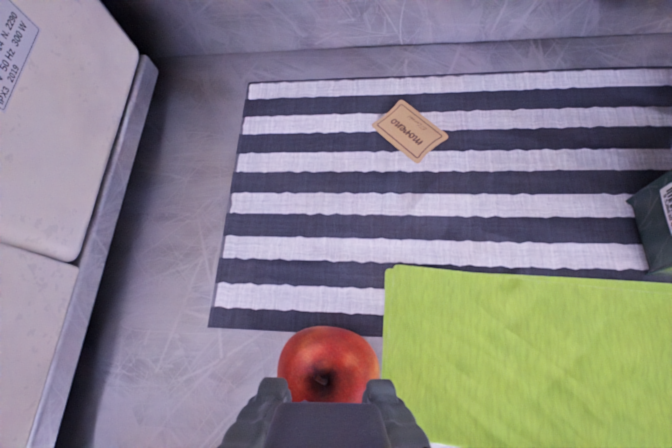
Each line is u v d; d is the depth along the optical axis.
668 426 0.254
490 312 0.292
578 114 0.346
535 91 0.360
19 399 0.251
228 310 0.320
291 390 0.238
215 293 0.327
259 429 0.170
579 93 0.354
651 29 0.362
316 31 0.388
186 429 0.292
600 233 0.306
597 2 0.340
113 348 0.321
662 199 0.271
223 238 0.345
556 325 0.283
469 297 0.298
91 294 0.311
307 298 0.316
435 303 0.300
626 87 0.350
